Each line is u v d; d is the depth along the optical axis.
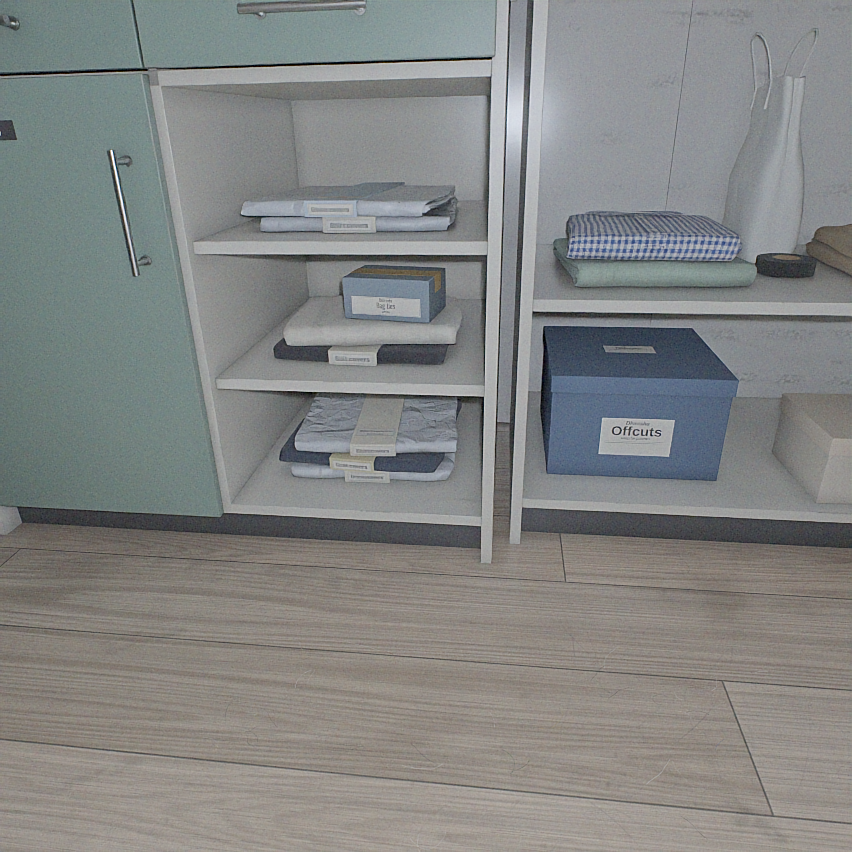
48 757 0.757
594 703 0.813
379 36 0.757
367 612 0.974
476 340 1.169
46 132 0.850
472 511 1.057
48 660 0.896
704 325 1.420
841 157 1.253
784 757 0.739
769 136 1.097
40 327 0.972
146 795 0.711
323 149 1.355
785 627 0.928
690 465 1.124
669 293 0.966
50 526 1.203
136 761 0.750
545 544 1.123
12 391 1.026
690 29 1.196
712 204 1.316
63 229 0.903
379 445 1.127
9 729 0.793
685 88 1.236
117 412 1.019
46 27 0.796
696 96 1.240
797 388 1.454
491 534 1.051
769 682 0.838
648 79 1.238
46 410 1.033
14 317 0.970
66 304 0.951
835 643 0.898
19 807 0.701
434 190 1.093
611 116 1.272
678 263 0.979
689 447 1.110
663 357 1.156
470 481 1.146
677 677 0.848
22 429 1.055
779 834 0.659
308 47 0.771
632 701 0.815
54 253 0.920
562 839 0.659
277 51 0.777
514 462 1.058
